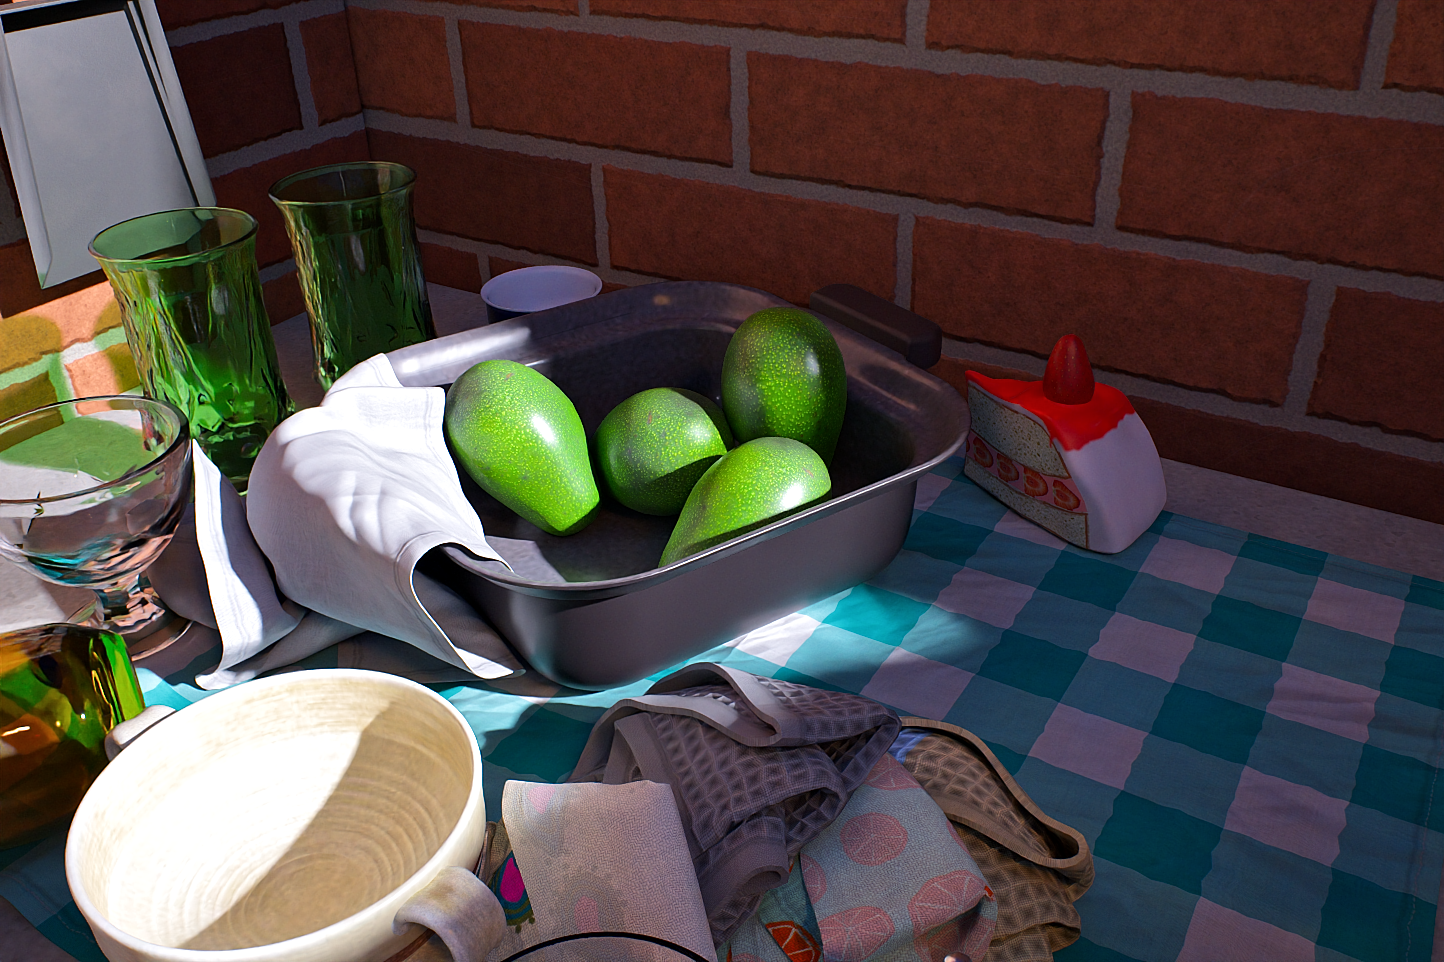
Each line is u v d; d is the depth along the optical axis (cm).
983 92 69.3
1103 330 71.7
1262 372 67.9
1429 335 62.6
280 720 46.9
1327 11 58.7
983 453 68.5
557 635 51.8
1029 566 63.2
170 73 75.1
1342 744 51.6
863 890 40.0
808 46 73.7
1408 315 62.7
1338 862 46.3
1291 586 61.1
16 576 65.0
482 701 55.4
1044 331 73.7
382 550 49.1
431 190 95.7
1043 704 54.2
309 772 47.1
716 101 78.7
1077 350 62.5
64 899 46.1
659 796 40.6
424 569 64.3
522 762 51.8
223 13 83.4
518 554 64.4
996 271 73.6
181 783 45.2
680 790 43.4
